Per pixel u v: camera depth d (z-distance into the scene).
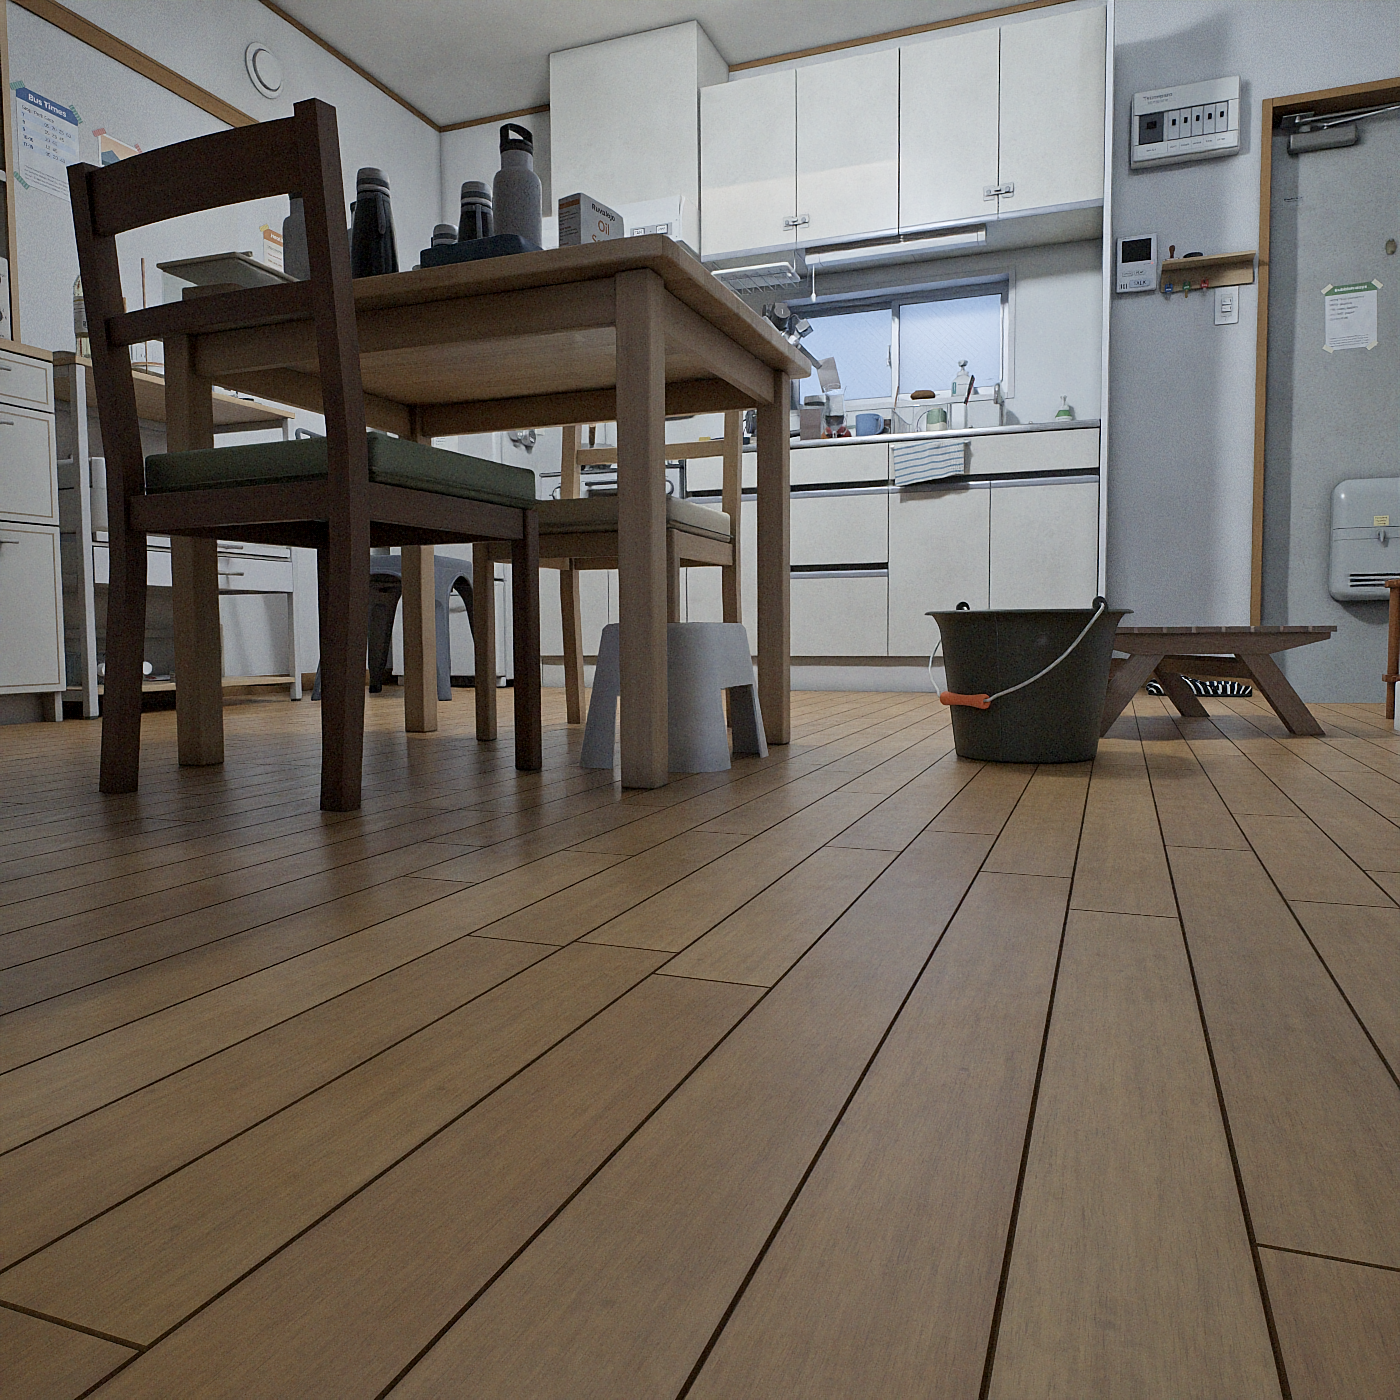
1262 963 0.656
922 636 3.485
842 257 3.719
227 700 3.343
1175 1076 0.492
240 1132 0.443
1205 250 3.576
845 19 3.818
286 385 1.853
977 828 1.108
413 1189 0.396
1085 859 0.955
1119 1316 0.320
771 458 1.908
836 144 3.654
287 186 1.211
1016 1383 0.292
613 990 0.615
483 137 4.543
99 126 3.086
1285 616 3.658
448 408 2.164
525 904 0.811
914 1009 0.581
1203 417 3.607
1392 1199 0.385
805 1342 0.310
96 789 1.431
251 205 3.629
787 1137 0.435
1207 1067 0.502
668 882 0.879
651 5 3.725
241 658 3.617
